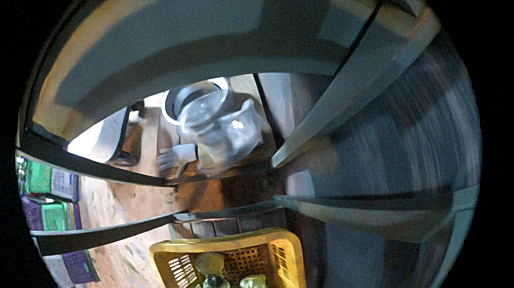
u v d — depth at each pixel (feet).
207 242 0.880
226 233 1.377
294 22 0.210
